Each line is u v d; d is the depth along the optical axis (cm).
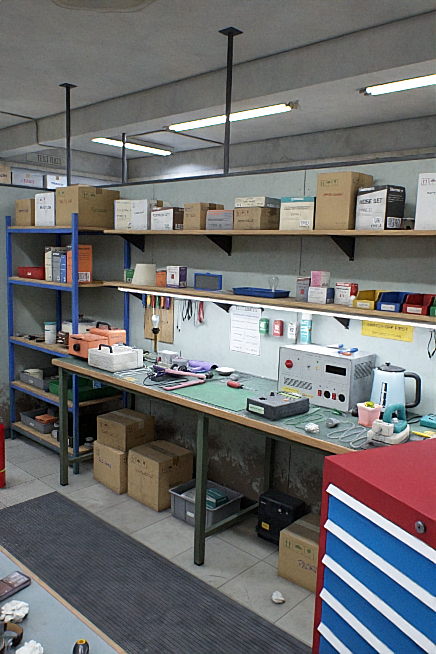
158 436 378.5
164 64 370.3
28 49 350.2
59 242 440.9
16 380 434.1
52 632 112.2
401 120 499.9
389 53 293.4
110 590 246.6
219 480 340.8
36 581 129.1
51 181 663.5
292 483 301.6
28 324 435.7
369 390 259.0
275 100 362.8
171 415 367.2
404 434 204.1
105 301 408.2
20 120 553.1
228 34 310.4
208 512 296.0
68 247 359.2
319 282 257.4
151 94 426.1
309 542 250.4
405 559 119.2
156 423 378.8
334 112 481.5
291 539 255.5
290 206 260.5
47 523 303.9
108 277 403.0
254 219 275.0
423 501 119.5
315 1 270.3
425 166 237.0
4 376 426.3
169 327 359.6
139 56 356.4
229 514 306.3
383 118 497.0
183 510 309.6
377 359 260.3
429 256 239.1
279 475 307.4
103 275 407.1
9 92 451.6
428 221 216.5
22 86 433.1
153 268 346.8
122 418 352.3
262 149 610.9
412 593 116.2
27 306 433.2
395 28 290.1
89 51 350.2
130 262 383.6
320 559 147.1
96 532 296.1
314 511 292.9
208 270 332.1
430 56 278.9
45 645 108.5
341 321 265.0
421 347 245.0
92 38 328.1
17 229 397.4
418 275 243.2
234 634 221.1
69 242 435.0
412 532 116.7
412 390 249.6
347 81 317.9
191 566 268.0
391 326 253.7
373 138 519.9
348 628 137.7
